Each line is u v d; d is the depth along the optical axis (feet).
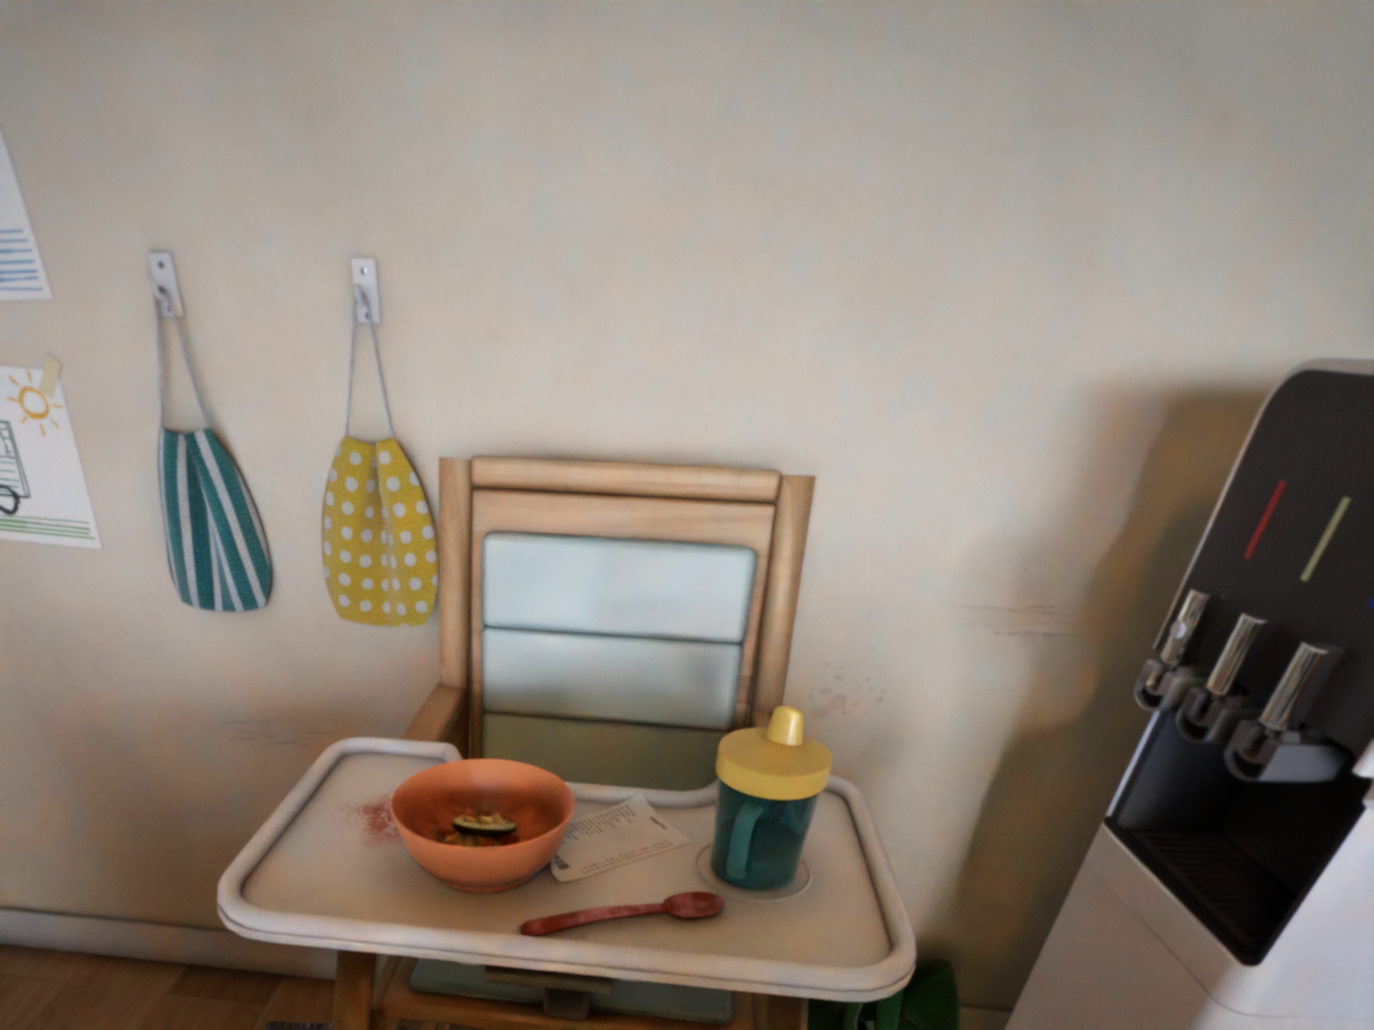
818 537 3.403
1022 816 4.003
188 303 3.203
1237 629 2.093
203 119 2.880
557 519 2.711
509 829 1.903
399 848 2.038
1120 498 3.192
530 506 2.703
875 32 2.561
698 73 2.662
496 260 3.006
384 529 3.558
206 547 3.675
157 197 3.024
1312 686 1.907
